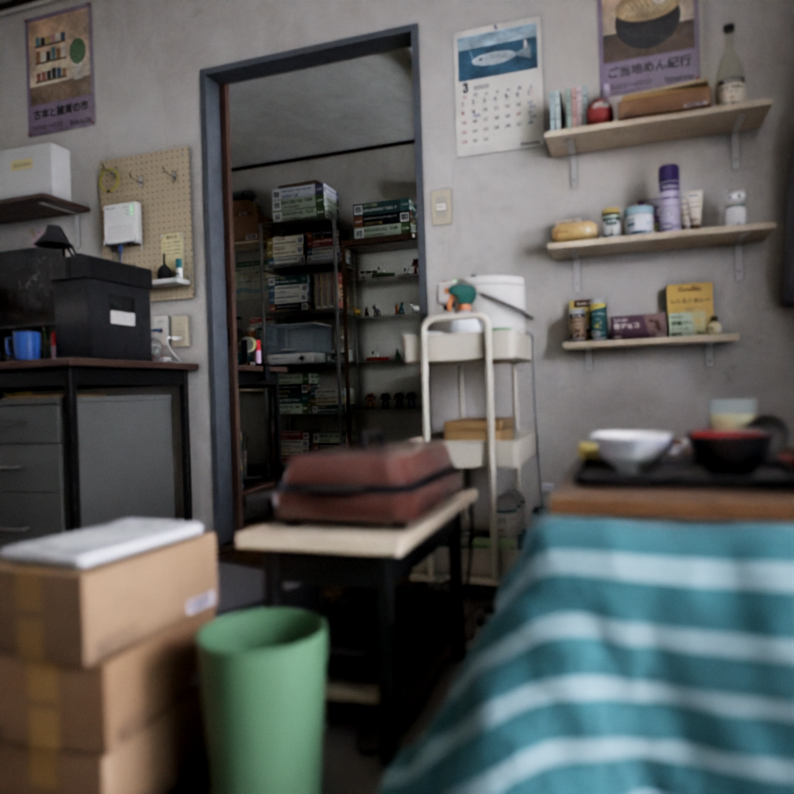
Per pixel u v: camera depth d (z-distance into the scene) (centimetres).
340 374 460.8
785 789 76.1
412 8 239.5
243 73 266.2
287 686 88.3
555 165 224.3
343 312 460.0
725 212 197.2
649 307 215.5
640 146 215.8
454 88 235.0
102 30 283.0
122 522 114.1
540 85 225.2
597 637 80.6
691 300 207.7
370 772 103.3
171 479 264.5
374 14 244.1
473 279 195.0
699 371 211.1
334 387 500.4
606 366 220.0
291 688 88.6
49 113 292.3
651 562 80.8
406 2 240.2
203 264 268.7
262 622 103.9
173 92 272.1
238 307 525.7
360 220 459.5
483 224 232.4
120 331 230.7
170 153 270.6
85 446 223.6
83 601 87.5
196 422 270.7
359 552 101.5
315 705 92.1
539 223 226.3
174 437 274.2
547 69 224.7
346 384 460.0
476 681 83.4
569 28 222.3
